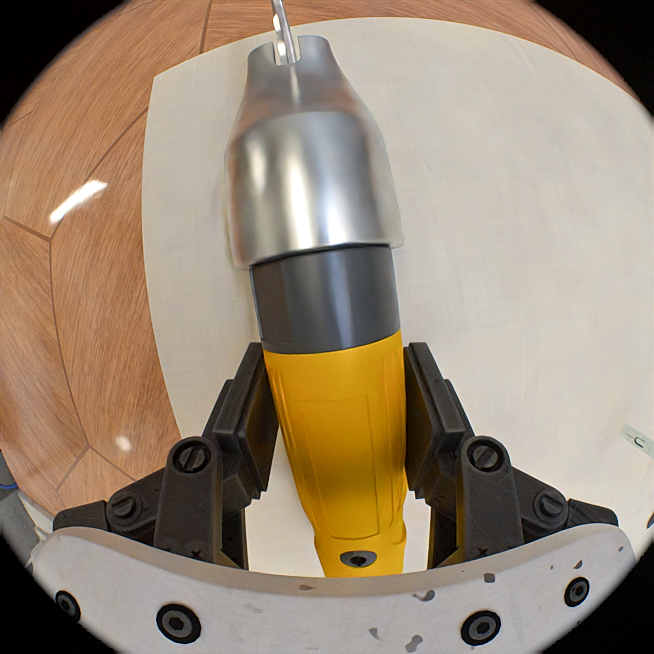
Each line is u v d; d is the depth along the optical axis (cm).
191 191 10.9
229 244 11.1
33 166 11.5
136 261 11.6
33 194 11.8
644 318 9.5
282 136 5.1
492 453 5.4
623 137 7.7
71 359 13.0
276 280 6.6
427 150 9.8
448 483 5.4
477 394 11.1
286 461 12.2
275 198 5.4
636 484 10.8
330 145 5.2
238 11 8.9
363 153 5.6
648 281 9.1
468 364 10.9
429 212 10.2
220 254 11.2
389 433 7.2
